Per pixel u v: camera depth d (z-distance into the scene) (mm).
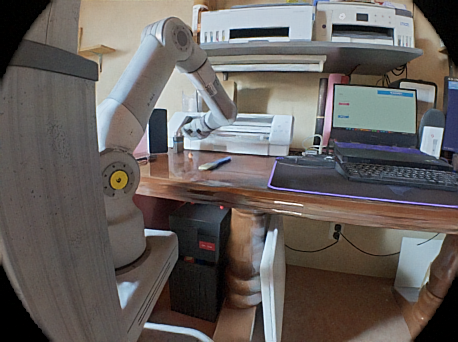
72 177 144
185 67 477
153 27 390
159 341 592
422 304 749
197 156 773
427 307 717
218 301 943
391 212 352
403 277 1134
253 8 767
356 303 1039
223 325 834
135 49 1346
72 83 136
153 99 387
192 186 448
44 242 119
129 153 361
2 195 90
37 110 110
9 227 94
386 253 1197
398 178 469
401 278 1137
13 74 89
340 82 969
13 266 94
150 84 374
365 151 721
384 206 361
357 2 706
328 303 1050
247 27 789
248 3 1112
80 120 148
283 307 1031
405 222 347
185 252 917
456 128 749
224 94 579
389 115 837
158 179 473
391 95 837
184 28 408
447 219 325
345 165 564
